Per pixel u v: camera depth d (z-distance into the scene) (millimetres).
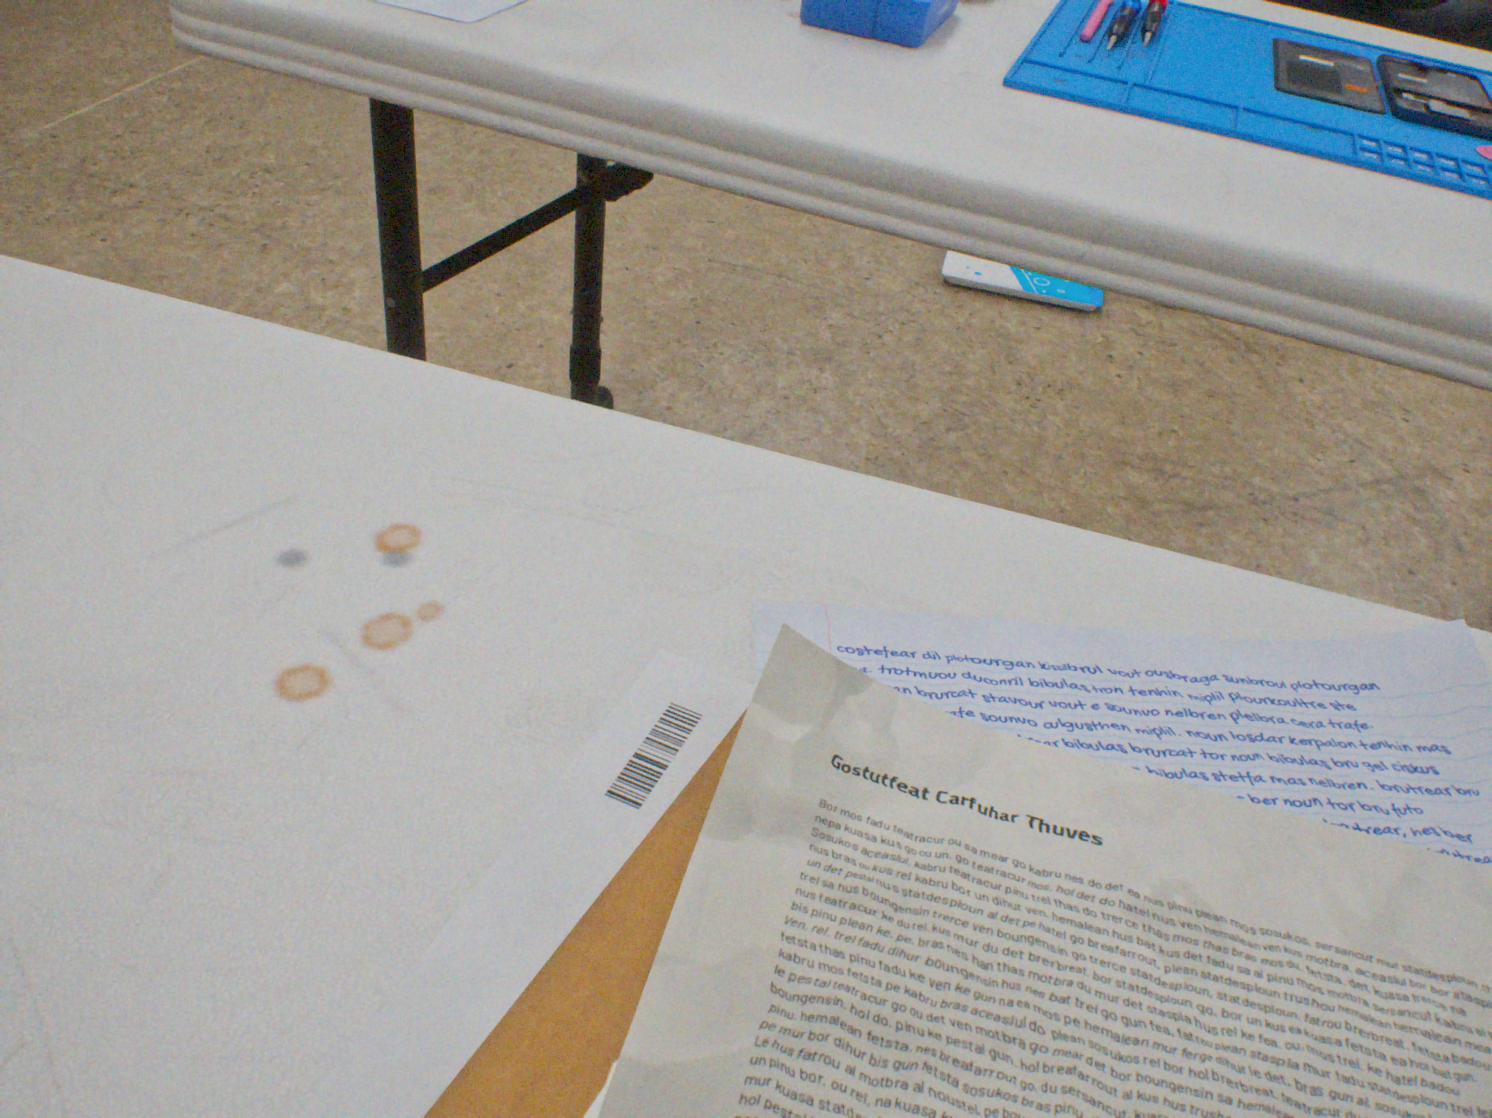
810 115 700
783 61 775
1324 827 310
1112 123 753
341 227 1919
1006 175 660
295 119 2244
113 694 302
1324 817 315
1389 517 1607
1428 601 1469
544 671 325
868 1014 252
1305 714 345
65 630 317
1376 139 780
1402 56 979
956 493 1535
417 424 409
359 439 398
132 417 393
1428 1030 263
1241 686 352
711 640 342
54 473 366
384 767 293
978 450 1622
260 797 282
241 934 255
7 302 440
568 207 1084
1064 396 1764
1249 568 1480
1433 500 1654
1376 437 1773
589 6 820
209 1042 236
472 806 287
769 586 363
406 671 319
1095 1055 250
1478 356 616
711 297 1883
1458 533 1596
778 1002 251
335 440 396
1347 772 329
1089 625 367
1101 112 768
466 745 302
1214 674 355
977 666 345
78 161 2001
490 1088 231
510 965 255
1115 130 742
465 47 727
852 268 2024
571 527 375
